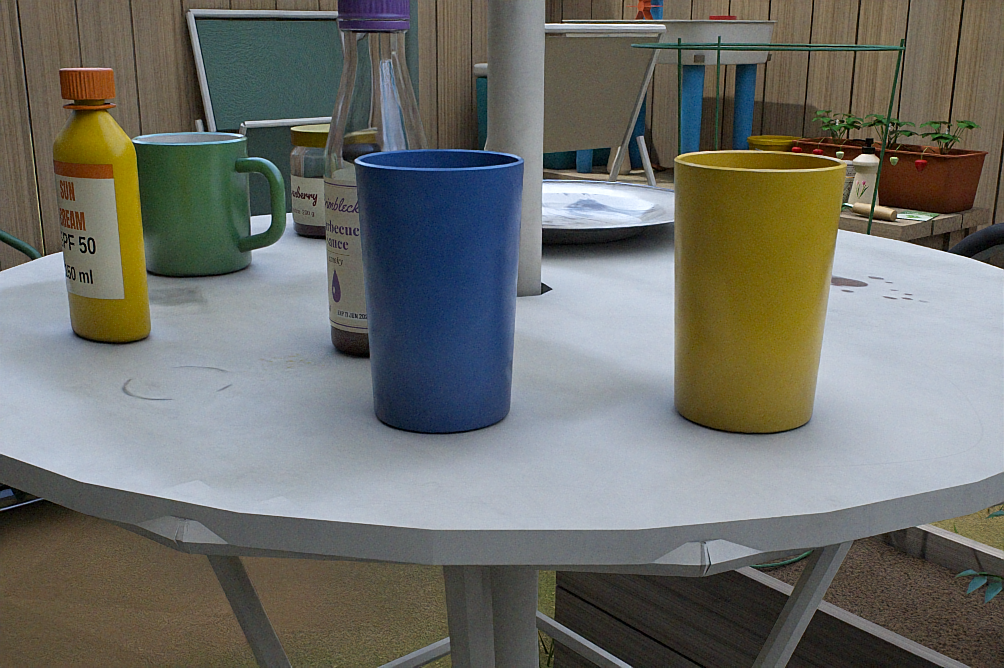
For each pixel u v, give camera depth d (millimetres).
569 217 997
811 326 479
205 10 3047
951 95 2775
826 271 477
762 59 3003
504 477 440
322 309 699
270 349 612
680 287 493
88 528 1987
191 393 538
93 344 620
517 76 702
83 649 1606
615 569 405
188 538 415
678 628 1309
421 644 1624
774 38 3148
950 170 2564
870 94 2946
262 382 556
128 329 617
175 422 499
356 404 524
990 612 1212
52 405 520
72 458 457
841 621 1123
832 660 1141
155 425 495
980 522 2036
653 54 2813
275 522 406
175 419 503
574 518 404
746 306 470
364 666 1567
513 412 515
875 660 1099
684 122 2946
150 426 494
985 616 1202
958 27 2729
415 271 462
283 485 431
